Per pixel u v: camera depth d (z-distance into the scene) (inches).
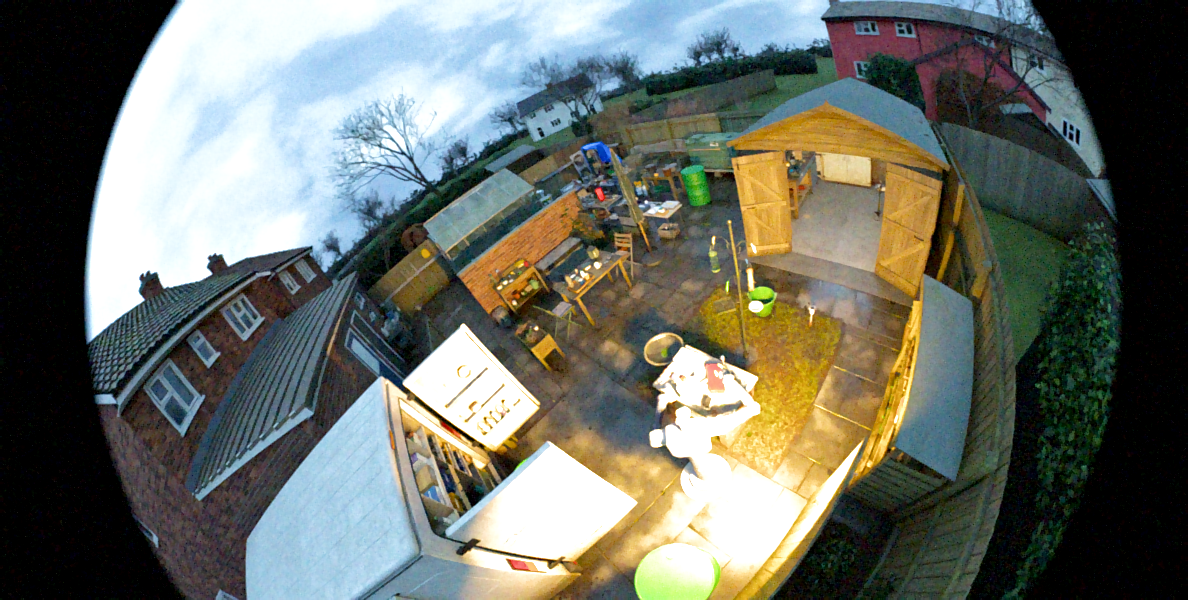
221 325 122.15
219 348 109.29
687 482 108.56
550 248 277.67
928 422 40.32
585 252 274.04
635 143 423.80
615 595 80.56
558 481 61.82
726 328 163.64
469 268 232.44
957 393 39.38
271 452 70.22
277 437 72.59
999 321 33.42
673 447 76.69
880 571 39.44
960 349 45.29
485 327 267.14
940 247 118.66
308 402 87.29
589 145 435.60
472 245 376.67
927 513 36.40
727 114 288.68
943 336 50.58
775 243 183.54
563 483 63.16
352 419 79.00
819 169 229.82
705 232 243.49
